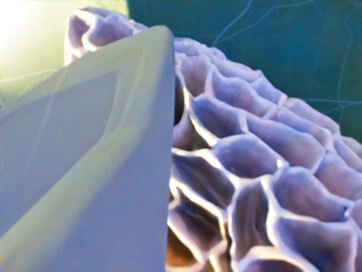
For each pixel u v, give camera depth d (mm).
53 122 71
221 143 79
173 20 101
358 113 98
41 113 74
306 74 98
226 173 77
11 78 116
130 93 66
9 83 116
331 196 76
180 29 101
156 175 58
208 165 79
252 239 78
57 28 108
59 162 63
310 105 100
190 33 101
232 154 81
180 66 87
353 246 73
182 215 80
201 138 82
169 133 66
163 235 54
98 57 81
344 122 100
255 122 81
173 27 101
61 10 106
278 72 99
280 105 88
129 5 102
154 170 57
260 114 84
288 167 77
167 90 71
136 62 74
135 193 51
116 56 79
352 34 93
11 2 108
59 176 61
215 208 76
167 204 59
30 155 67
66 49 98
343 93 98
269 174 79
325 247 76
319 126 83
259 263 76
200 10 99
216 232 80
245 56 100
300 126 84
